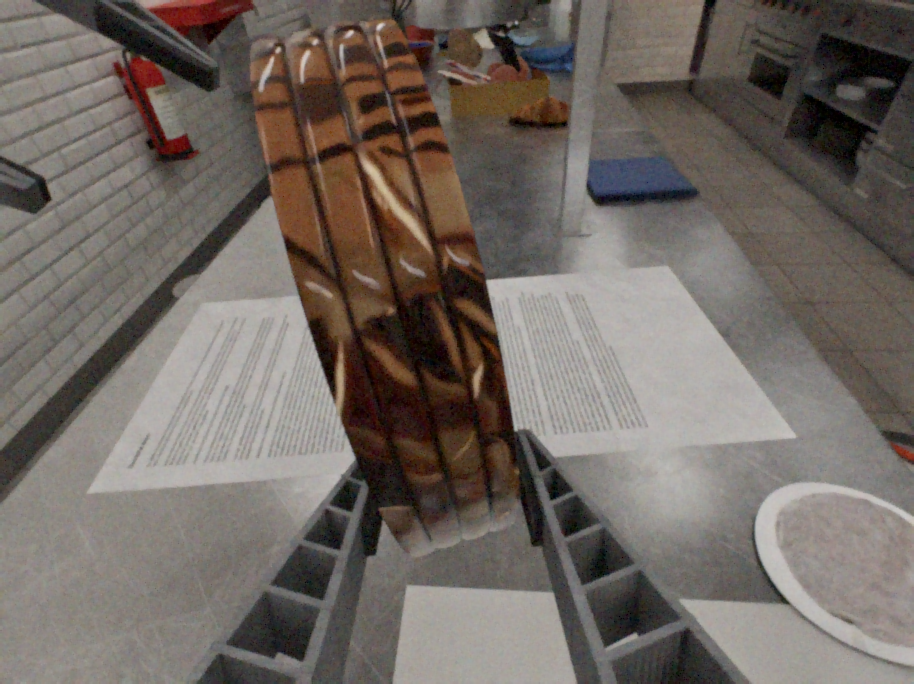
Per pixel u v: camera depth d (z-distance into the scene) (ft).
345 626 0.224
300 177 0.236
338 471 1.345
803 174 9.259
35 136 5.348
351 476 0.317
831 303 6.446
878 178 7.176
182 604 1.096
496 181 2.849
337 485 0.303
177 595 1.112
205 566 1.160
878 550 1.046
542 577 1.090
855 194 7.640
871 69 8.777
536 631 1.005
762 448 1.315
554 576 0.244
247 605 0.209
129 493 1.334
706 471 1.271
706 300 1.837
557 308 1.857
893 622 0.943
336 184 0.235
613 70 14.551
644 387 1.513
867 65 8.742
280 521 1.239
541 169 2.947
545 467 0.327
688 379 1.527
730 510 1.184
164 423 1.527
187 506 1.291
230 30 9.151
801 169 9.320
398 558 1.145
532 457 0.323
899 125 6.799
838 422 1.365
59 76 5.640
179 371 1.715
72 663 1.017
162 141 6.816
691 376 1.537
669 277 1.969
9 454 5.040
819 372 1.516
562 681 0.936
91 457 1.441
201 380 1.671
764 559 1.077
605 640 0.219
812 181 8.992
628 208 2.470
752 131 11.127
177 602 1.100
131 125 6.743
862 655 0.937
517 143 3.337
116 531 1.247
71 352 5.799
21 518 1.295
